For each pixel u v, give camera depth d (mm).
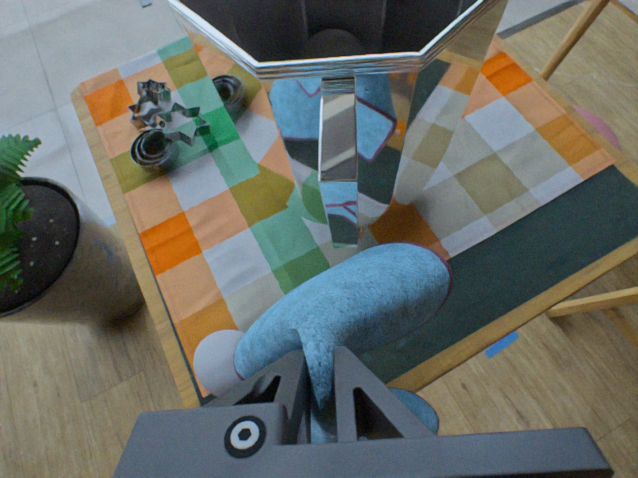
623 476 956
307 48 338
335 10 372
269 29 358
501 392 1044
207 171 498
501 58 541
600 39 1496
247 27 339
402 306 162
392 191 317
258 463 68
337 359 118
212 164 502
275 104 218
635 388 1029
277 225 463
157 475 68
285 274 437
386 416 100
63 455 1049
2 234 680
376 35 396
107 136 530
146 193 491
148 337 1158
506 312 410
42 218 859
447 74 225
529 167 473
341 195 188
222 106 538
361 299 144
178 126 529
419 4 334
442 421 1026
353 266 177
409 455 67
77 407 1094
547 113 501
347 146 181
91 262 871
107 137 529
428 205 461
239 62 200
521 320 406
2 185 720
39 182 912
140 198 489
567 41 1100
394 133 242
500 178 469
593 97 1394
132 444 74
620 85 1407
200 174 497
